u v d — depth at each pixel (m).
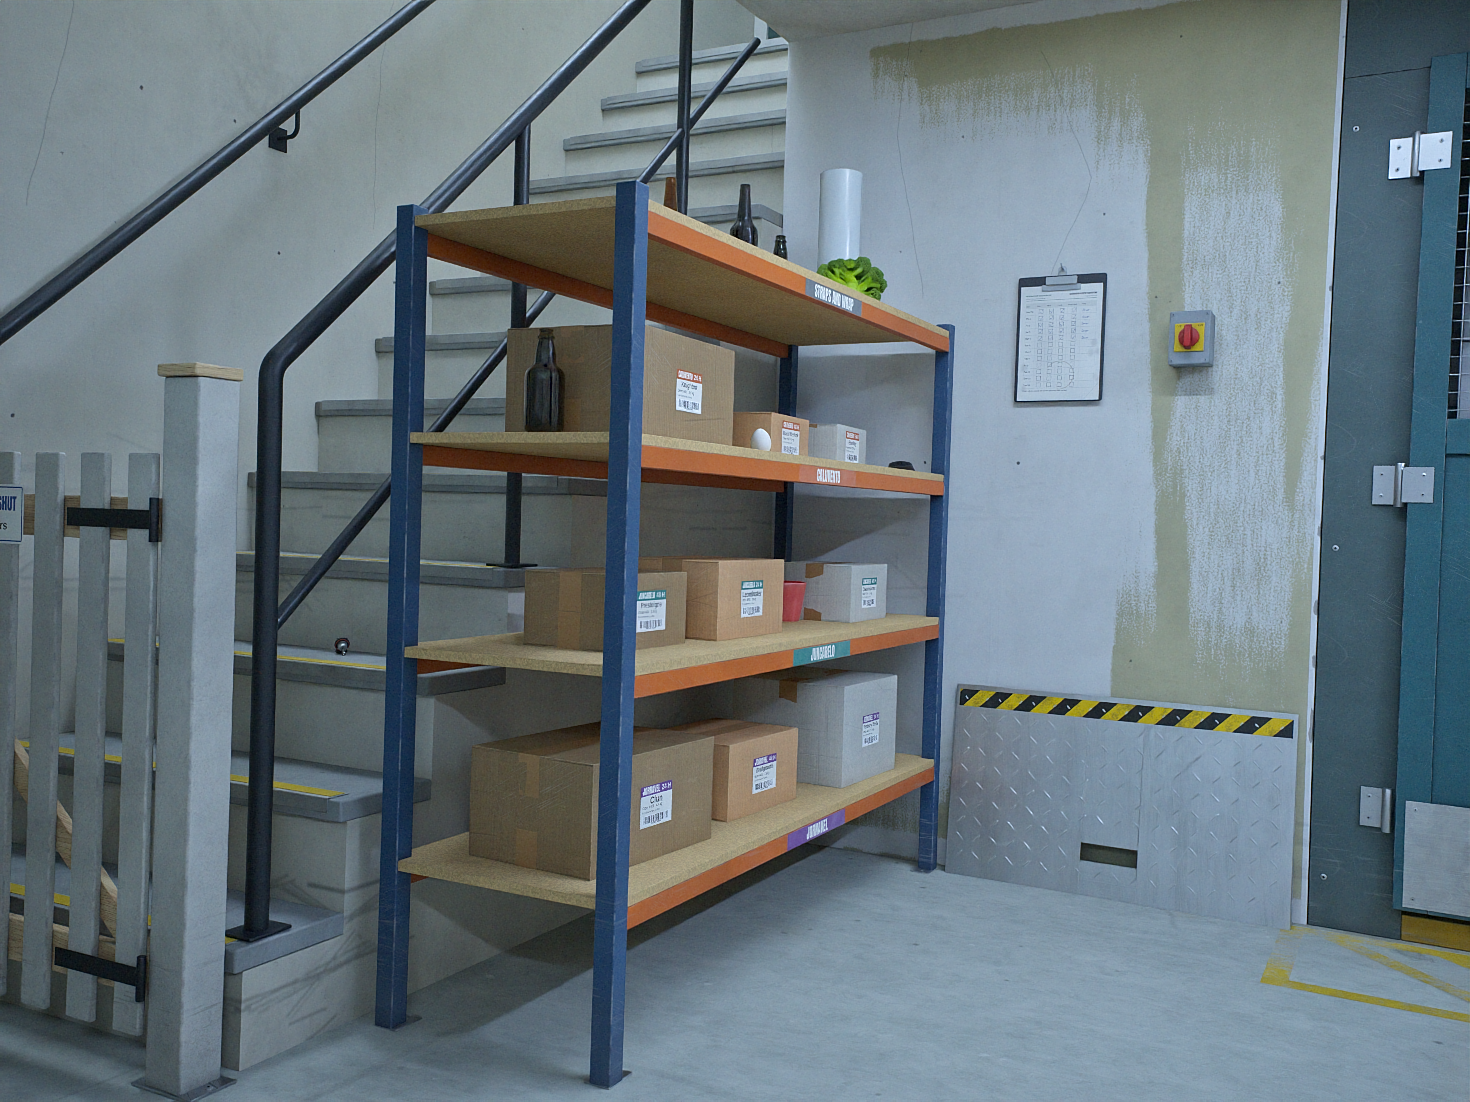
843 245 3.360
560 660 2.178
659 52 5.049
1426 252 2.993
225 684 2.093
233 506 2.093
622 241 2.095
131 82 3.041
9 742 2.234
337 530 3.247
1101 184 3.364
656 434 2.329
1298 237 3.149
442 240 2.387
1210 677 3.245
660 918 3.014
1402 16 3.049
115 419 3.031
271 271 3.414
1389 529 3.061
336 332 3.620
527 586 2.405
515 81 4.276
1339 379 3.108
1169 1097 2.163
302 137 3.492
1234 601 3.218
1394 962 2.897
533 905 2.847
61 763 2.673
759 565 2.755
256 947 2.170
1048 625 3.432
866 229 3.667
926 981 2.659
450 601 2.796
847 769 3.091
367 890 2.394
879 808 3.657
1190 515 3.265
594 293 2.822
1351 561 3.098
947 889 3.331
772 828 2.650
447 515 3.083
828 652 2.833
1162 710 3.280
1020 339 3.447
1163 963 2.825
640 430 2.120
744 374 3.625
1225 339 3.225
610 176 4.159
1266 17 3.182
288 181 3.454
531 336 2.363
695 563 2.621
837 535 3.712
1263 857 3.140
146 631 2.071
